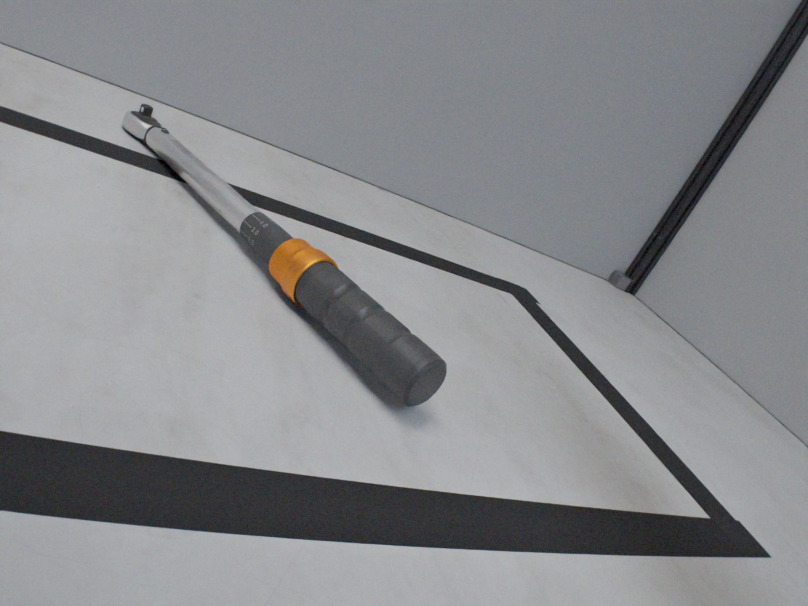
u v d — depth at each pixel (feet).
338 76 1.824
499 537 0.758
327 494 0.677
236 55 1.696
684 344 2.321
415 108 1.959
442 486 0.795
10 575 0.429
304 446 0.730
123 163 1.194
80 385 0.633
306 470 0.696
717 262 2.373
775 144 2.268
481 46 1.919
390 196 2.032
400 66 1.869
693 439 1.430
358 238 1.494
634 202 2.477
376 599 0.583
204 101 1.733
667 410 1.521
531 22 1.929
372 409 0.873
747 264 2.263
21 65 1.405
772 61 2.293
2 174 0.923
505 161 2.174
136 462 0.583
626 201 2.460
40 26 1.490
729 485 1.289
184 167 1.215
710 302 2.359
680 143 2.395
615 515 0.942
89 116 1.328
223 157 1.534
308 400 0.816
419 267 1.532
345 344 0.931
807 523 1.324
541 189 2.289
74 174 1.047
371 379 0.944
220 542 0.553
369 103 1.900
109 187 1.071
